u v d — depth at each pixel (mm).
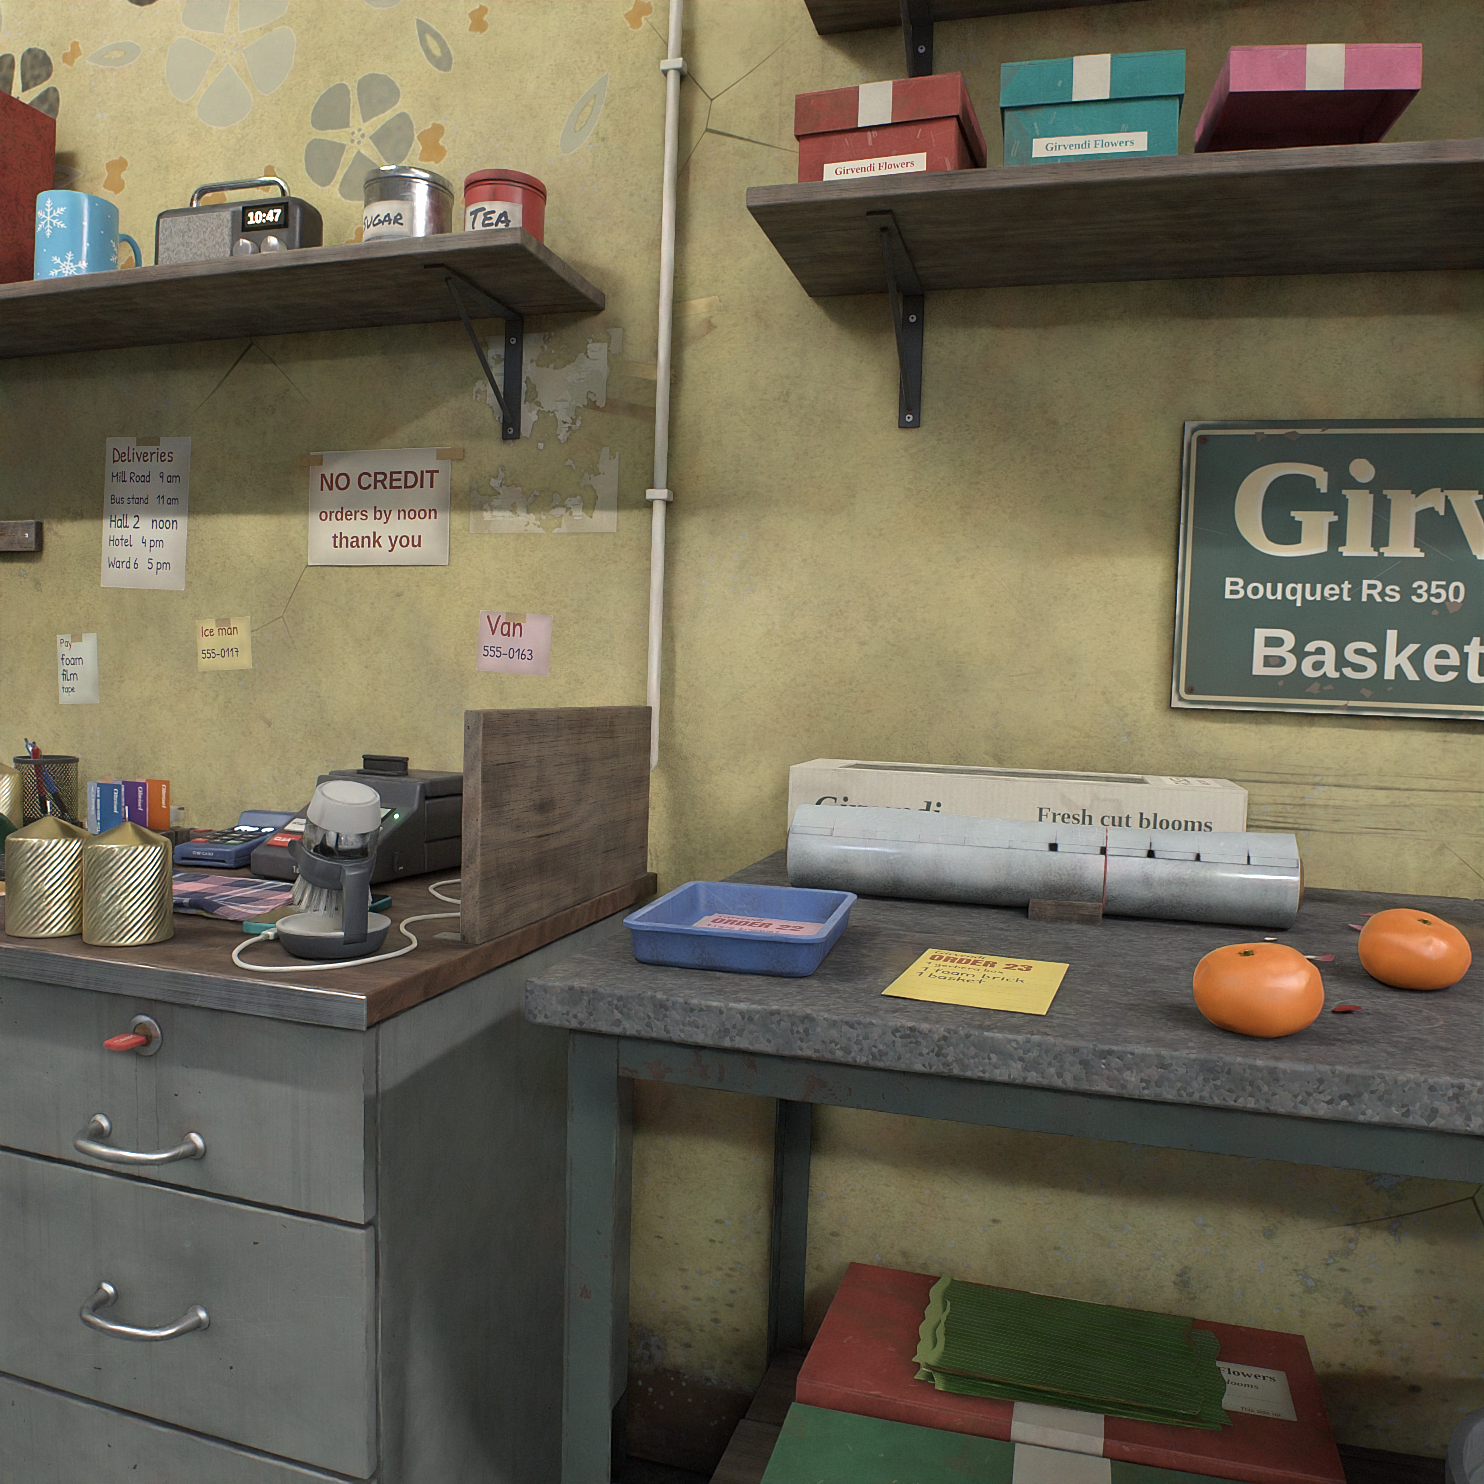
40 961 908
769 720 1350
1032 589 1259
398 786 1287
